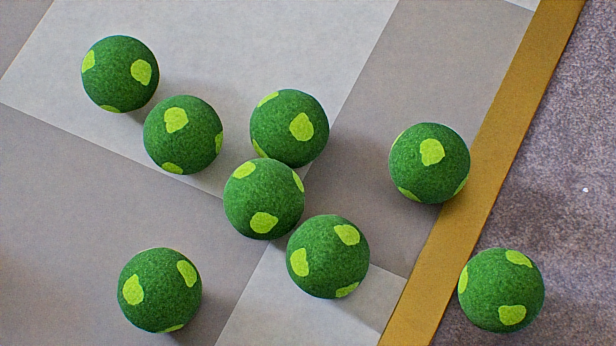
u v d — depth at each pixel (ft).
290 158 3.425
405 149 3.358
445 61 3.719
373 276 3.414
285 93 3.439
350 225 3.276
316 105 3.441
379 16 3.796
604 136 3.592
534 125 3.614
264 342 3.336
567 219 3.477
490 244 3.449
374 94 3.673
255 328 3.354
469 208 3.485
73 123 3.653
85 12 3.829
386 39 3.758
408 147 3.354
